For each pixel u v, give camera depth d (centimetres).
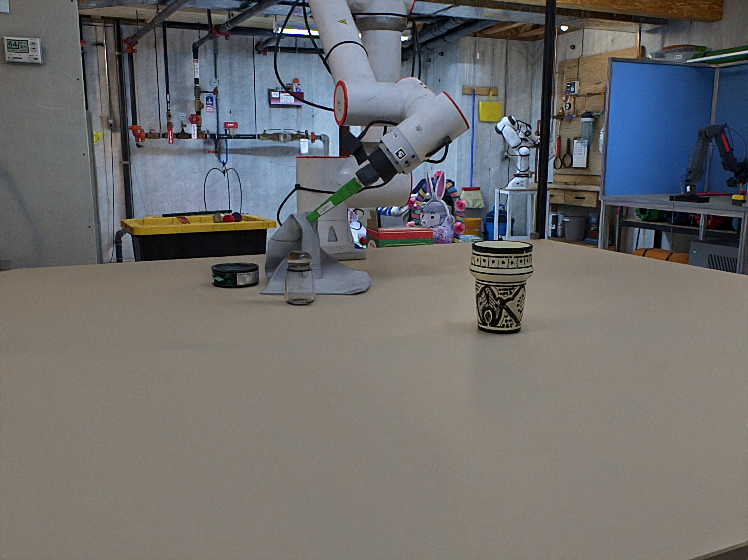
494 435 55.9
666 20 565.8
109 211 675.1
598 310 101.2
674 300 108.2
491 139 746.5
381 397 64.7
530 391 66.4
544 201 186.2
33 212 273.5
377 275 130.8
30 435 55.9
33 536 41.1
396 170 116.8
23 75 264.0
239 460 51.3
